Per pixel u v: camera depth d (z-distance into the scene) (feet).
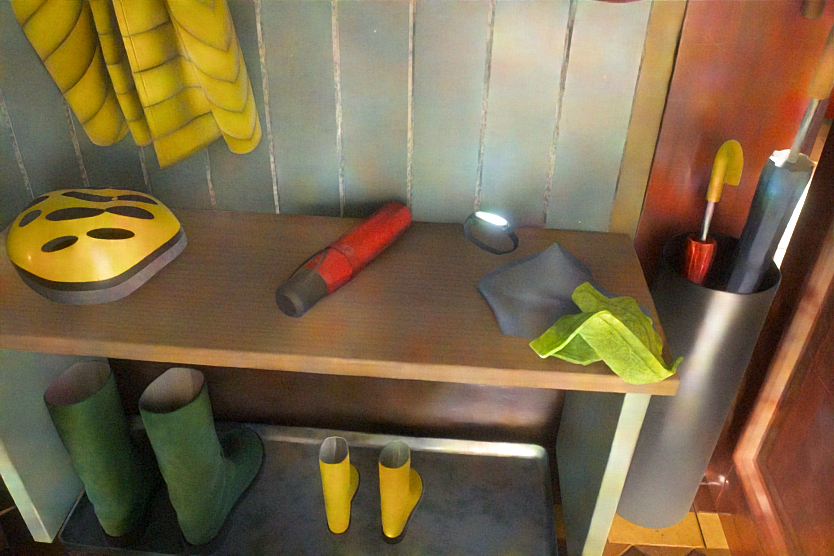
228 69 2.576
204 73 2.585
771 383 3.154
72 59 2.634
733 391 3.111
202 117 2.950
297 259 3.034
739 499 3.419
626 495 3.583
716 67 2.814
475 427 4.095
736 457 3.460
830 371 2.675
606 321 2.461
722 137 2.983
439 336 2.611
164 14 2.623
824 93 2.169
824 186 2.790
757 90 2.853
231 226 3.261
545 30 2.793
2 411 3.019
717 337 2.871
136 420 4.124
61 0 2.466
